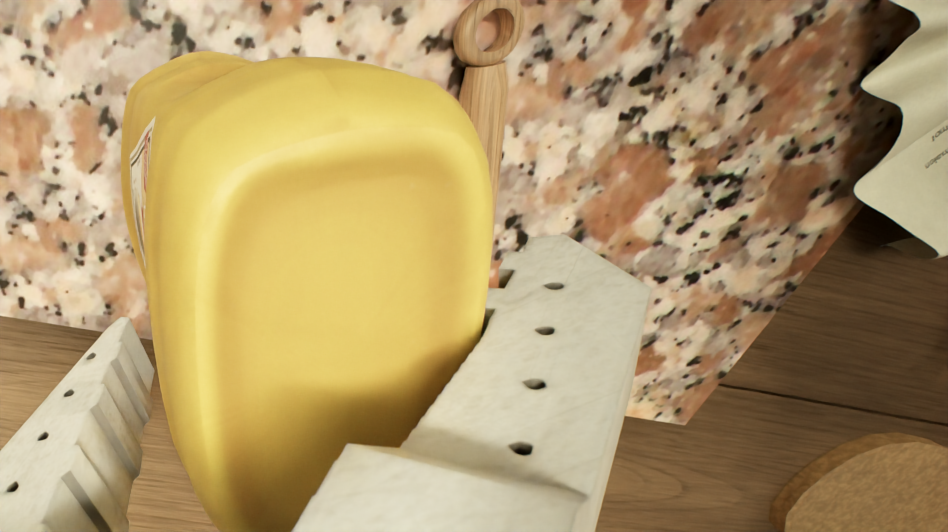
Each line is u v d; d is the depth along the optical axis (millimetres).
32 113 189
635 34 191
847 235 236
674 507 310
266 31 182
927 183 219
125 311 227
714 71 199
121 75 186
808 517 309
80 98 188
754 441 290
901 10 193
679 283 239
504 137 204
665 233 228
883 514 312
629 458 290
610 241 227
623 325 65
